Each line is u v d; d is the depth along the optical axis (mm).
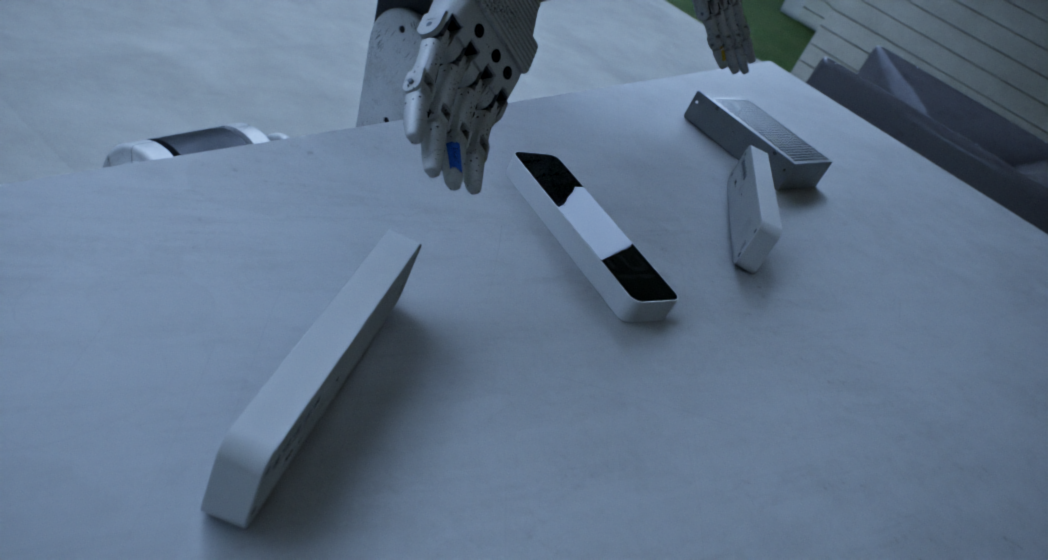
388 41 856
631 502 460
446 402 463
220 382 410
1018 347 877
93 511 333
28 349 380
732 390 590
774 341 672
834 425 609
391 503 394
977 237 1136
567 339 558
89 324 405
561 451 470
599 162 814
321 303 486
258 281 479
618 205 755
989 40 4437
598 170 798
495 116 516
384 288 434
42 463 340
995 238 1168
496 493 426
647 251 706
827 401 631
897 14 4652
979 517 590
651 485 478
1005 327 908
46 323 396
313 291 492
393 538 380
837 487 550
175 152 1112
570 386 519
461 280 562
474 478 428
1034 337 920
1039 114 4396
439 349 497
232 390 409
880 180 1164
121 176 503
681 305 657
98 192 484
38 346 384
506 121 801
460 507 409
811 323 725
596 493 455
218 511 341
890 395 679
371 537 375
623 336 588
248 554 345
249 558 344
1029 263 1139
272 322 457
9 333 383
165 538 336
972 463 646
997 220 1249
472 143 494
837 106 1413
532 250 631
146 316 424
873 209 1048
